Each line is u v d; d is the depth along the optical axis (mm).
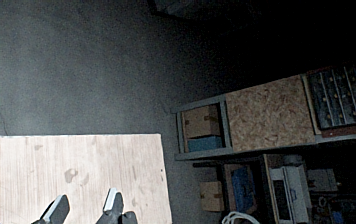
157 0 2373
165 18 2700
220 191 2486
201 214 2481
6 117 1121
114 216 200
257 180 3104
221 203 2447
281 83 1814
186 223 2212
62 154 475
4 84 1144
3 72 1151
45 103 1297
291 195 2002
